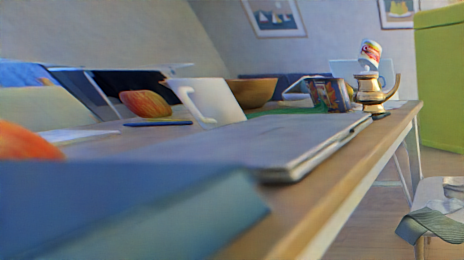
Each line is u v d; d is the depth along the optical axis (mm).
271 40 3087
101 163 149
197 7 2878
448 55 1847
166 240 109
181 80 364
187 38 2845
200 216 123
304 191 200
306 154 226
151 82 2051
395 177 1867
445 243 1145
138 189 114
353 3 2790
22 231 84
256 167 197
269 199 188
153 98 542
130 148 329
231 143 263
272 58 3235
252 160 210
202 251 124
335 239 1187
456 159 2217
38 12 1819
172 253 111
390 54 3142
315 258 239
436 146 2495
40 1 1827
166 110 566
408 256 1069
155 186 116
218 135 299
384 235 1209
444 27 1746
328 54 3172
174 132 416
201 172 132
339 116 411
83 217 92
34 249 75
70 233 83
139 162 149
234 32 3042
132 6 2352
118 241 93
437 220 593
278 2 2805
